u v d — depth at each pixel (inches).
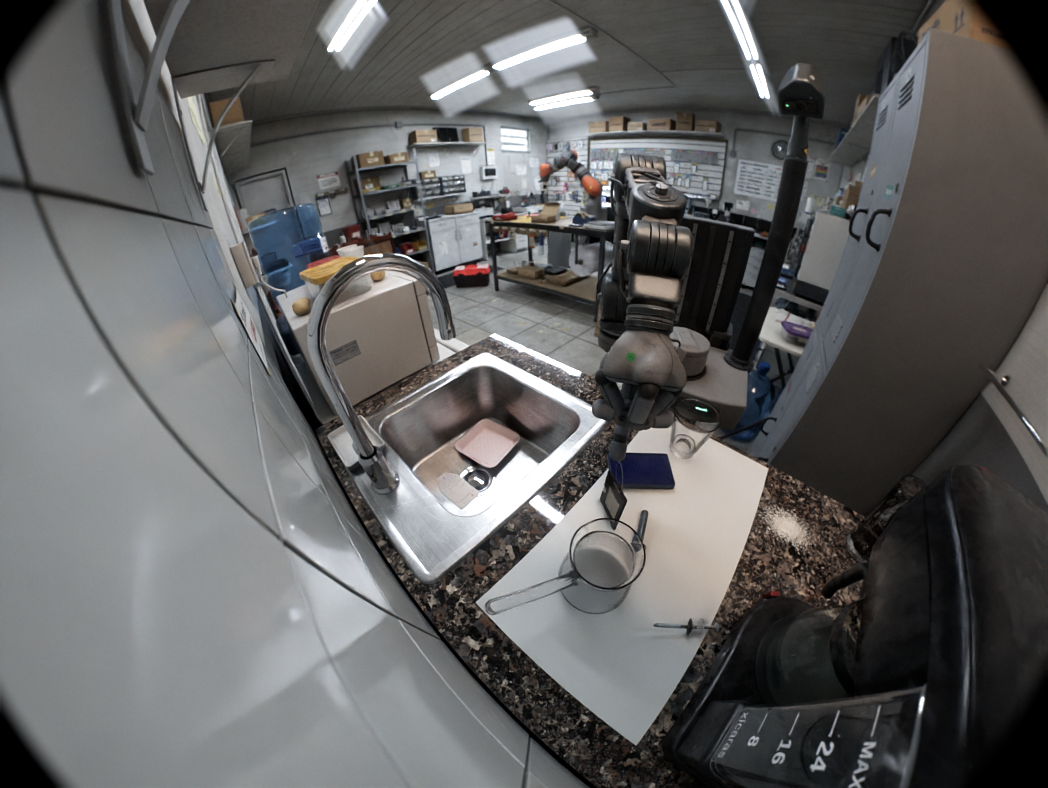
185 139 7.40
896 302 15.31
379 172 138.16
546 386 26.84
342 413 14.69
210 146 8.53
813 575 11.41
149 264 3.09
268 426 8.07
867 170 19.63
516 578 14.19
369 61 66.50
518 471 27.91
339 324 23.74
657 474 18.22
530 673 10.47
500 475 27.65
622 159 17.08
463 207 171.68
